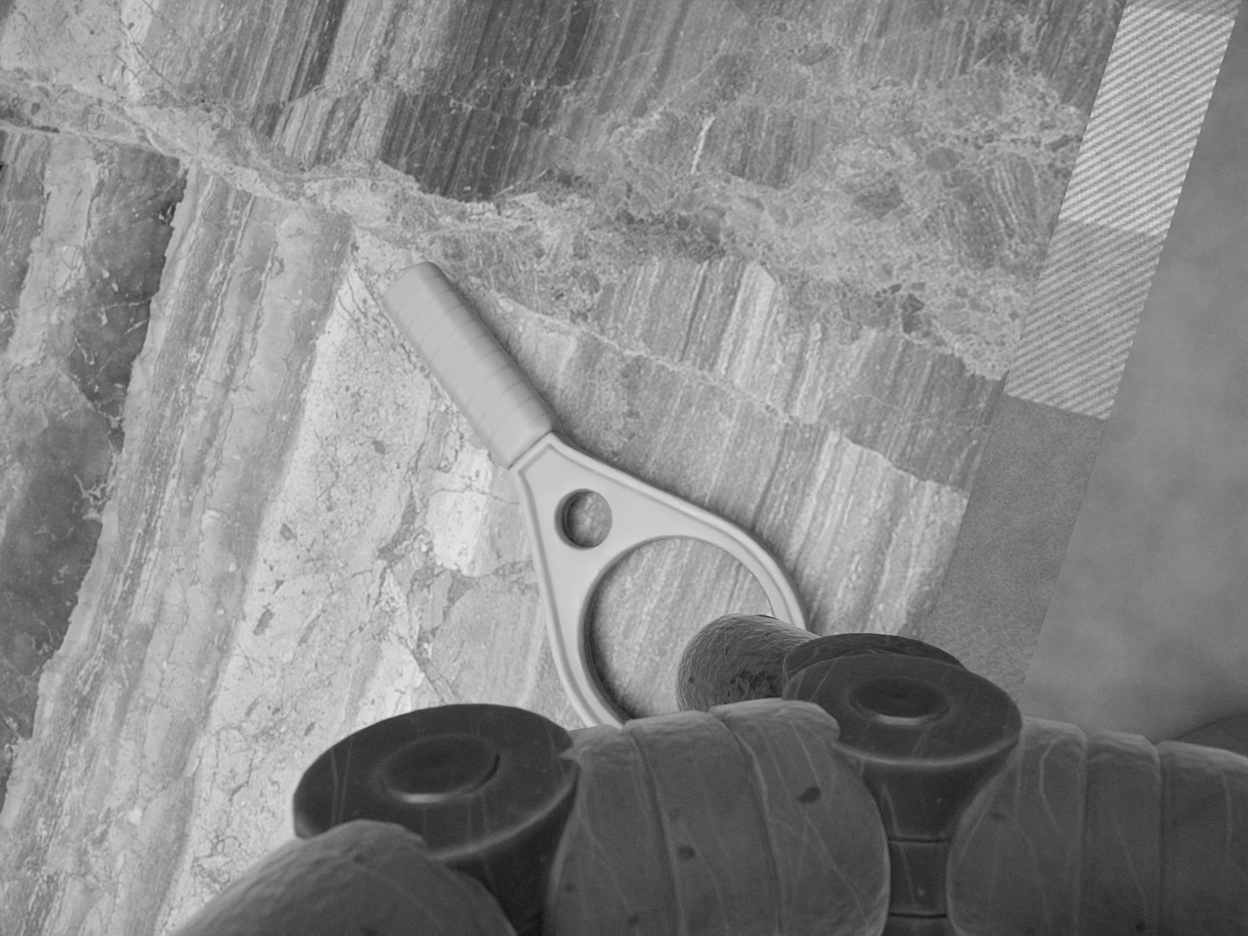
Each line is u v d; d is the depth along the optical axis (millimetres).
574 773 72
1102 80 200
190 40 288
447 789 69
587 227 237
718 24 230
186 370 276
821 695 84
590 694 214
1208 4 194
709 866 69
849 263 214
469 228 248
